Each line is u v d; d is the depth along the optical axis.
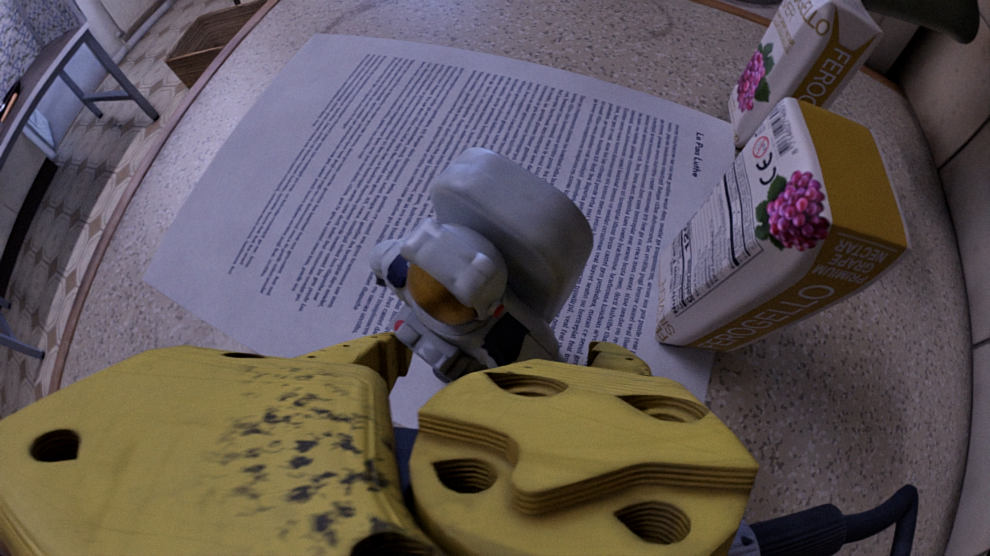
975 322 0.134
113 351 0.160
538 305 0.083
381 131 0.202
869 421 0.133
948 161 0.173
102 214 1.332
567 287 0.072
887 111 0.211
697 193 0.181
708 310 0.110
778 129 0.075
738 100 0.182
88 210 1.353
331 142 0.202
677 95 0.208
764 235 0.076
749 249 0.083
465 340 0.071
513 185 0.064
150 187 0.201
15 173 1.151
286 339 0.161
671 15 0.241
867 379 0.141
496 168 0.065
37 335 1.108
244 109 0.219
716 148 0.192
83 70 2.008
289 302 0.168
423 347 0.075
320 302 0.167
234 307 0.168
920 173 0.188
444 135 0.199
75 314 0.169
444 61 0.222
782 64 0.136
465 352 0.081
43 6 0.713
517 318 0.072
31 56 0.933
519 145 0.195
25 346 0.947
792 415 0.139
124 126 1.559
